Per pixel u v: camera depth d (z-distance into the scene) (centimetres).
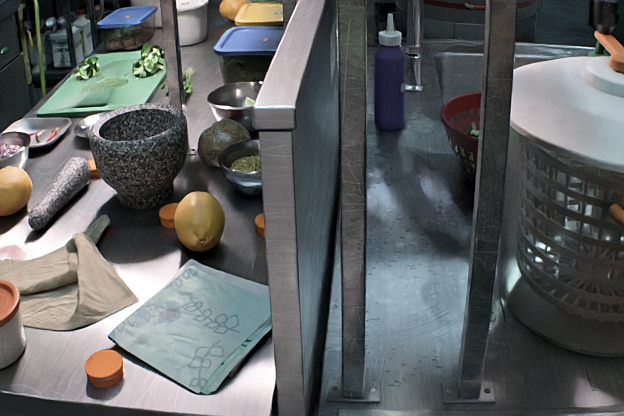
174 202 113.8
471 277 67.2
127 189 108.2
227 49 147.1
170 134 106.8
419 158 124.4
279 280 65.1
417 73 150.9
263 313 86.6
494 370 78.1
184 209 98.2
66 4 367.8
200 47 185.9
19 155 121.0
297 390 71.0
